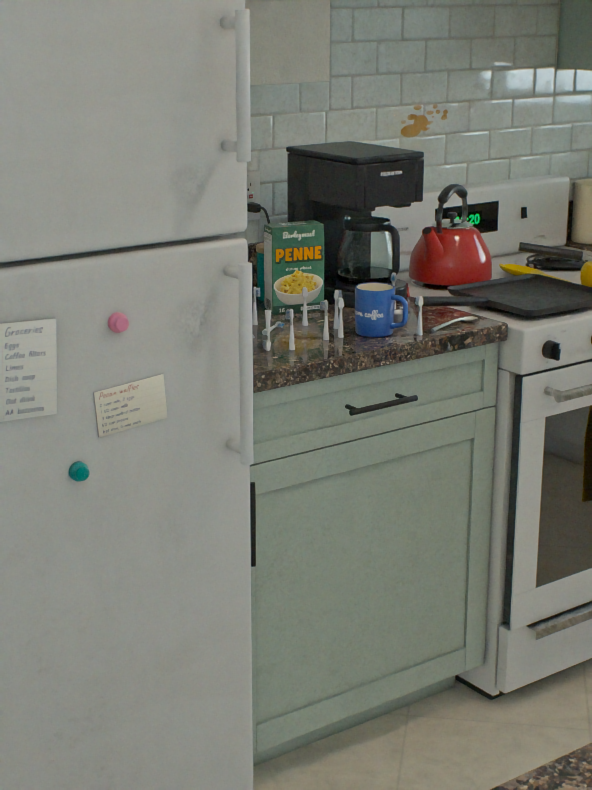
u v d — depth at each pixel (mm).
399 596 2916
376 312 2730
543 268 3425
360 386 2706
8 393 2044
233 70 2150
